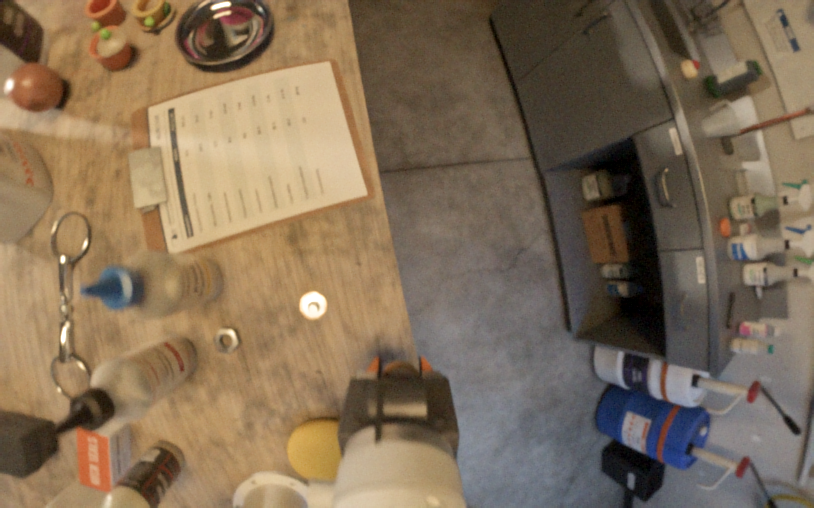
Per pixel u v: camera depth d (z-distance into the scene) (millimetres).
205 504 289
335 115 393
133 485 191
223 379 324
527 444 1483
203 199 331
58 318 249
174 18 322
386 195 1340
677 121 771
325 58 397
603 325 1529
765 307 913
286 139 370
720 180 810
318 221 381
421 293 1356
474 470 1370
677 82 762
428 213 1395
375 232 403
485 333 1442
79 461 203
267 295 353
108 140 289
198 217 328
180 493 279
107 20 264
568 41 1101
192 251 323
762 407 904
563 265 1506
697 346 822
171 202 316
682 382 1071
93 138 280
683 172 804
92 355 263
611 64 950
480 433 1396
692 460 1106
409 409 179
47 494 202
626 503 1746
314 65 387
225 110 345
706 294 783
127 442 260
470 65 1546
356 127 402
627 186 1631
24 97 199
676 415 1183
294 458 323
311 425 338
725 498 1008
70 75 263
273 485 314
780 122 746
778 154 787
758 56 745
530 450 1487
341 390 372
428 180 1408
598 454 1670
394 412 178
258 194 355
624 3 796
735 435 1023
